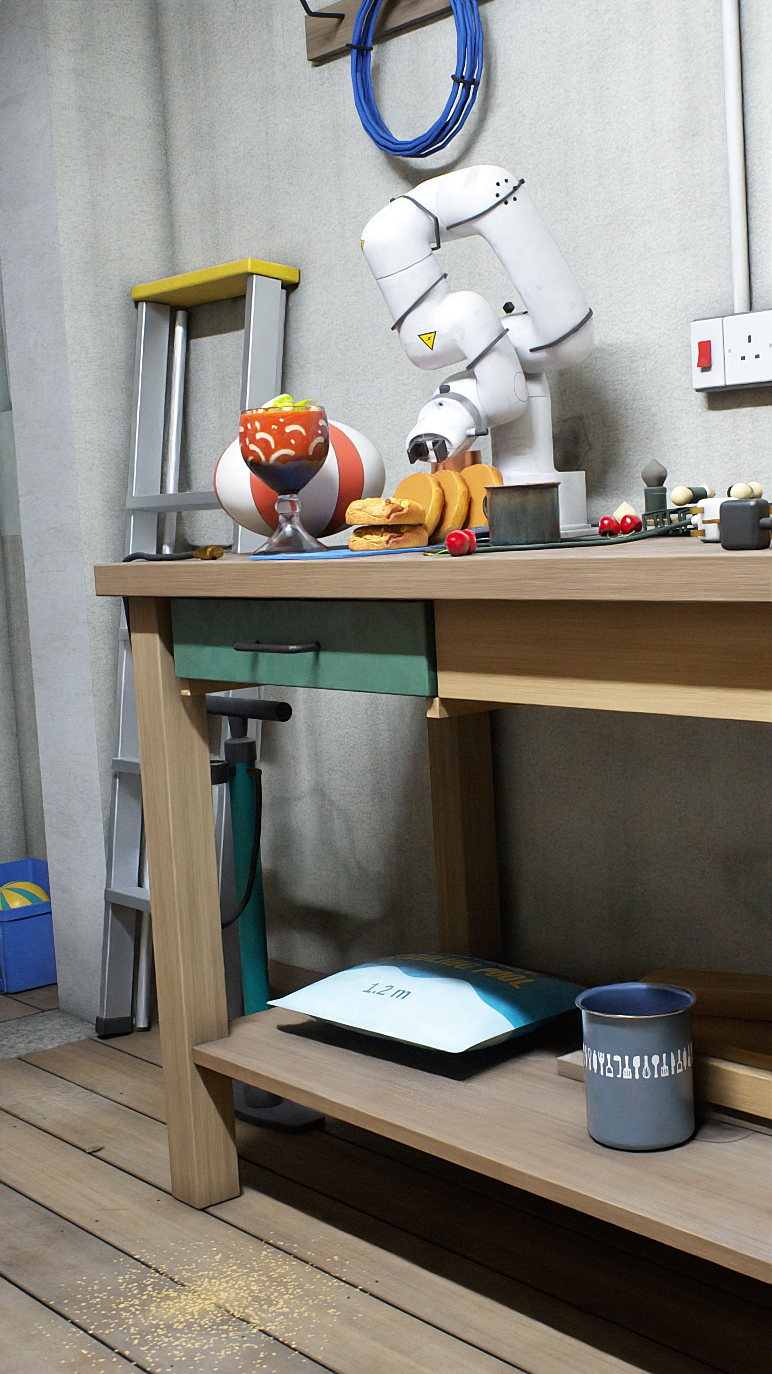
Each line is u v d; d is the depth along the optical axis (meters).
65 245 3.084
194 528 3.263
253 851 2.611
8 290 3.238
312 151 2.869
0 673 4.098
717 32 2.211
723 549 1.593
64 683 3.237
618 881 2.512
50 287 3.118
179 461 3.181
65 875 3.316
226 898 2.897
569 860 2.585
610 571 1.606
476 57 2.483
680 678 1.619
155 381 3.162
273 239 2.977
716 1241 1.650
